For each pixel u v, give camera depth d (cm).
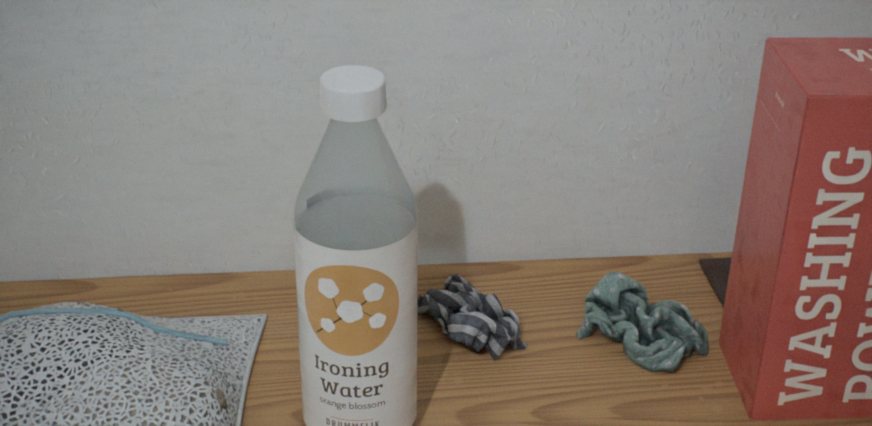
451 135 90.4
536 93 89.5
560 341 86.8
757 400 78.9
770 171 75.0
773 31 89.1
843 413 79.8
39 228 90.5
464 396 81.3
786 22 88.9
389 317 70.9
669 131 92.3
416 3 85.1
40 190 89.0
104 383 74.6
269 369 83.3
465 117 89.8
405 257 69.9
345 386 72.6
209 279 92.7
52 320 81.2
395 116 89.2
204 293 91.0
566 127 91.2
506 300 91.1
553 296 91.7
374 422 74.1
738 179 95.0
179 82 86.0
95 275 93.0
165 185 89.9
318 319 70.9
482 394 81.5
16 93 85.1
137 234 91.7
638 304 86.7
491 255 96.0
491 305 86.8
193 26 84.1
